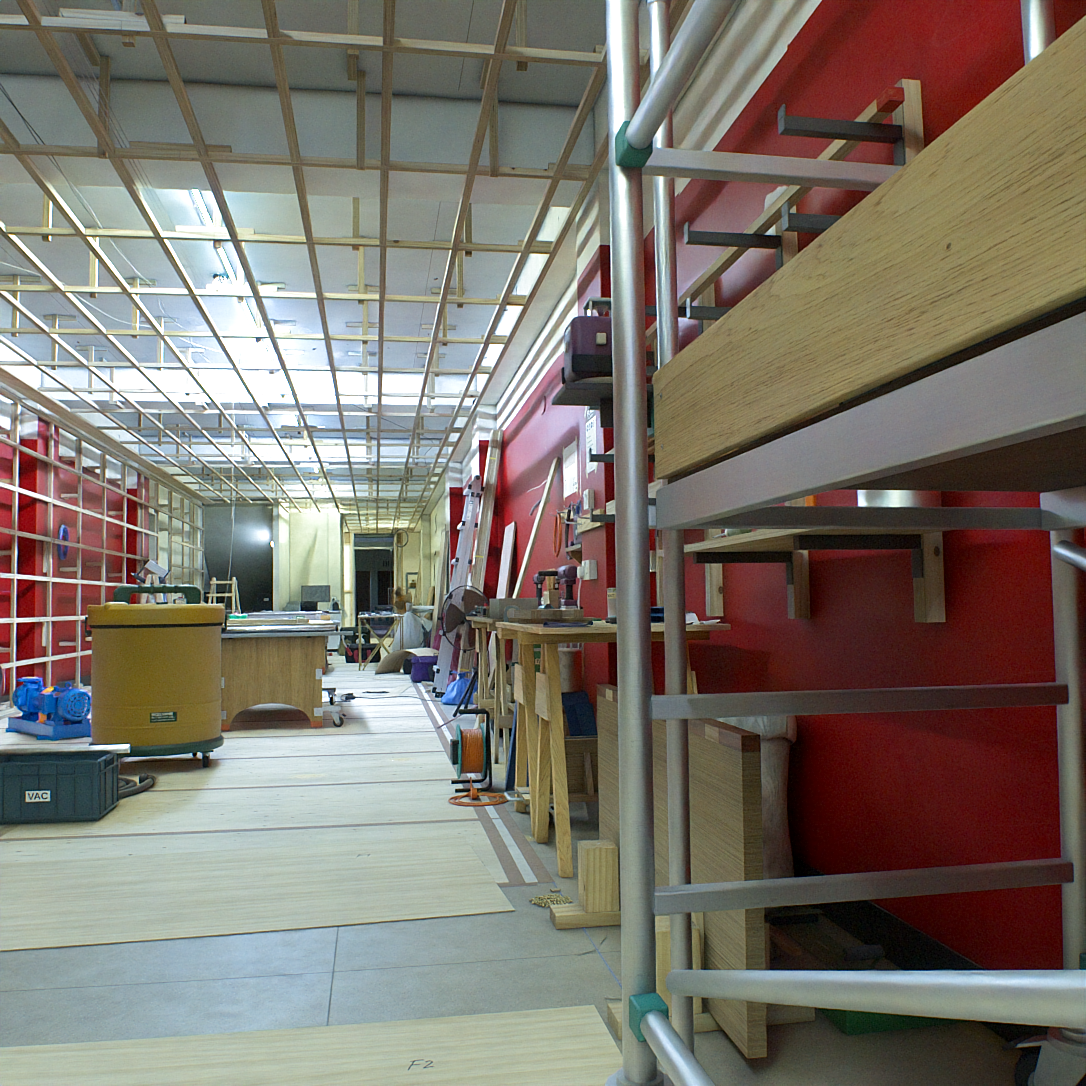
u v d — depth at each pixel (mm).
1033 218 580
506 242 6089
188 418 9477
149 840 3520
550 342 6572
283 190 4503
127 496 11802
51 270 6401
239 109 4158
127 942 2433
